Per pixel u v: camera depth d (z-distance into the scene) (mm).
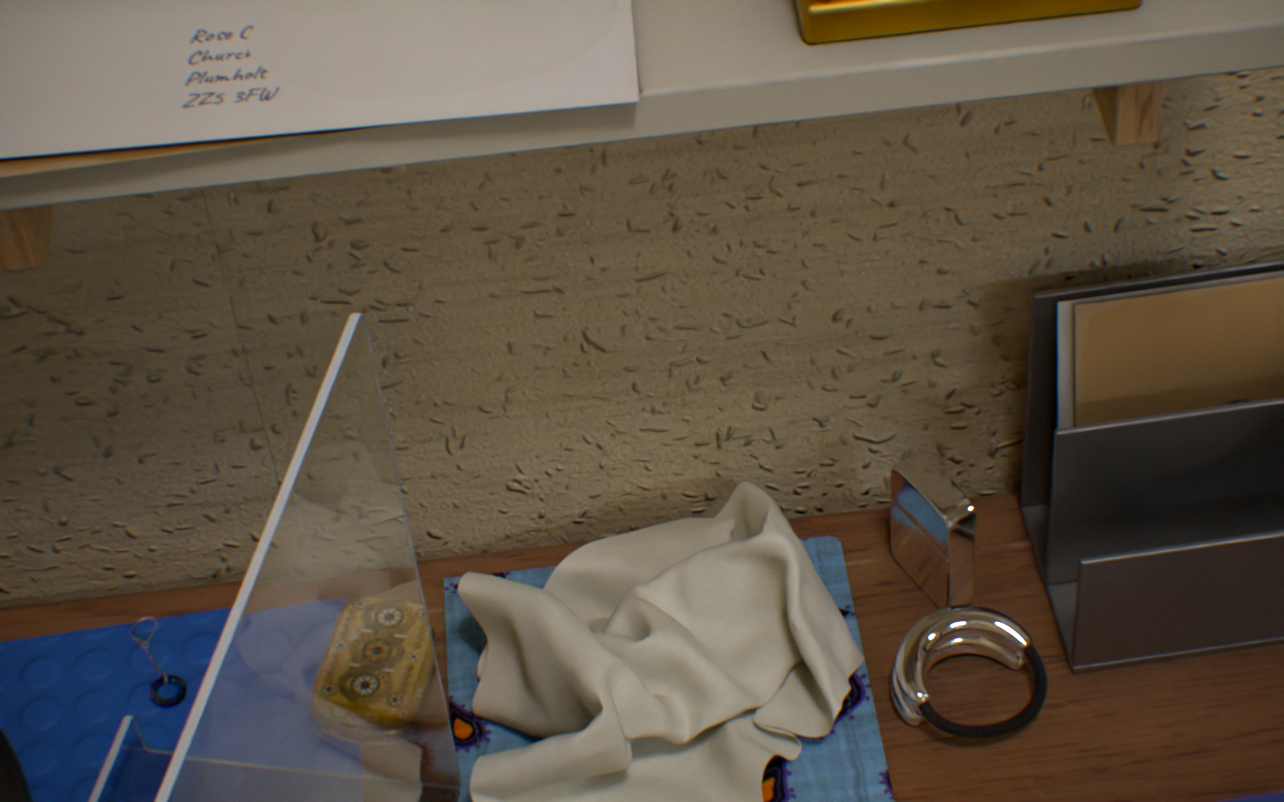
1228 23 727
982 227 919
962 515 929
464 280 914
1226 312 923
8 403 938
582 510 1008
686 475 999
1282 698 927
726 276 925
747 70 727
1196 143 899
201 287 905
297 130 718
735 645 940
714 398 970
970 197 908
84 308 908
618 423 975
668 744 930
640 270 919
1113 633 927
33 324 911
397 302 919
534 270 914
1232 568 908
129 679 967
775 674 929
